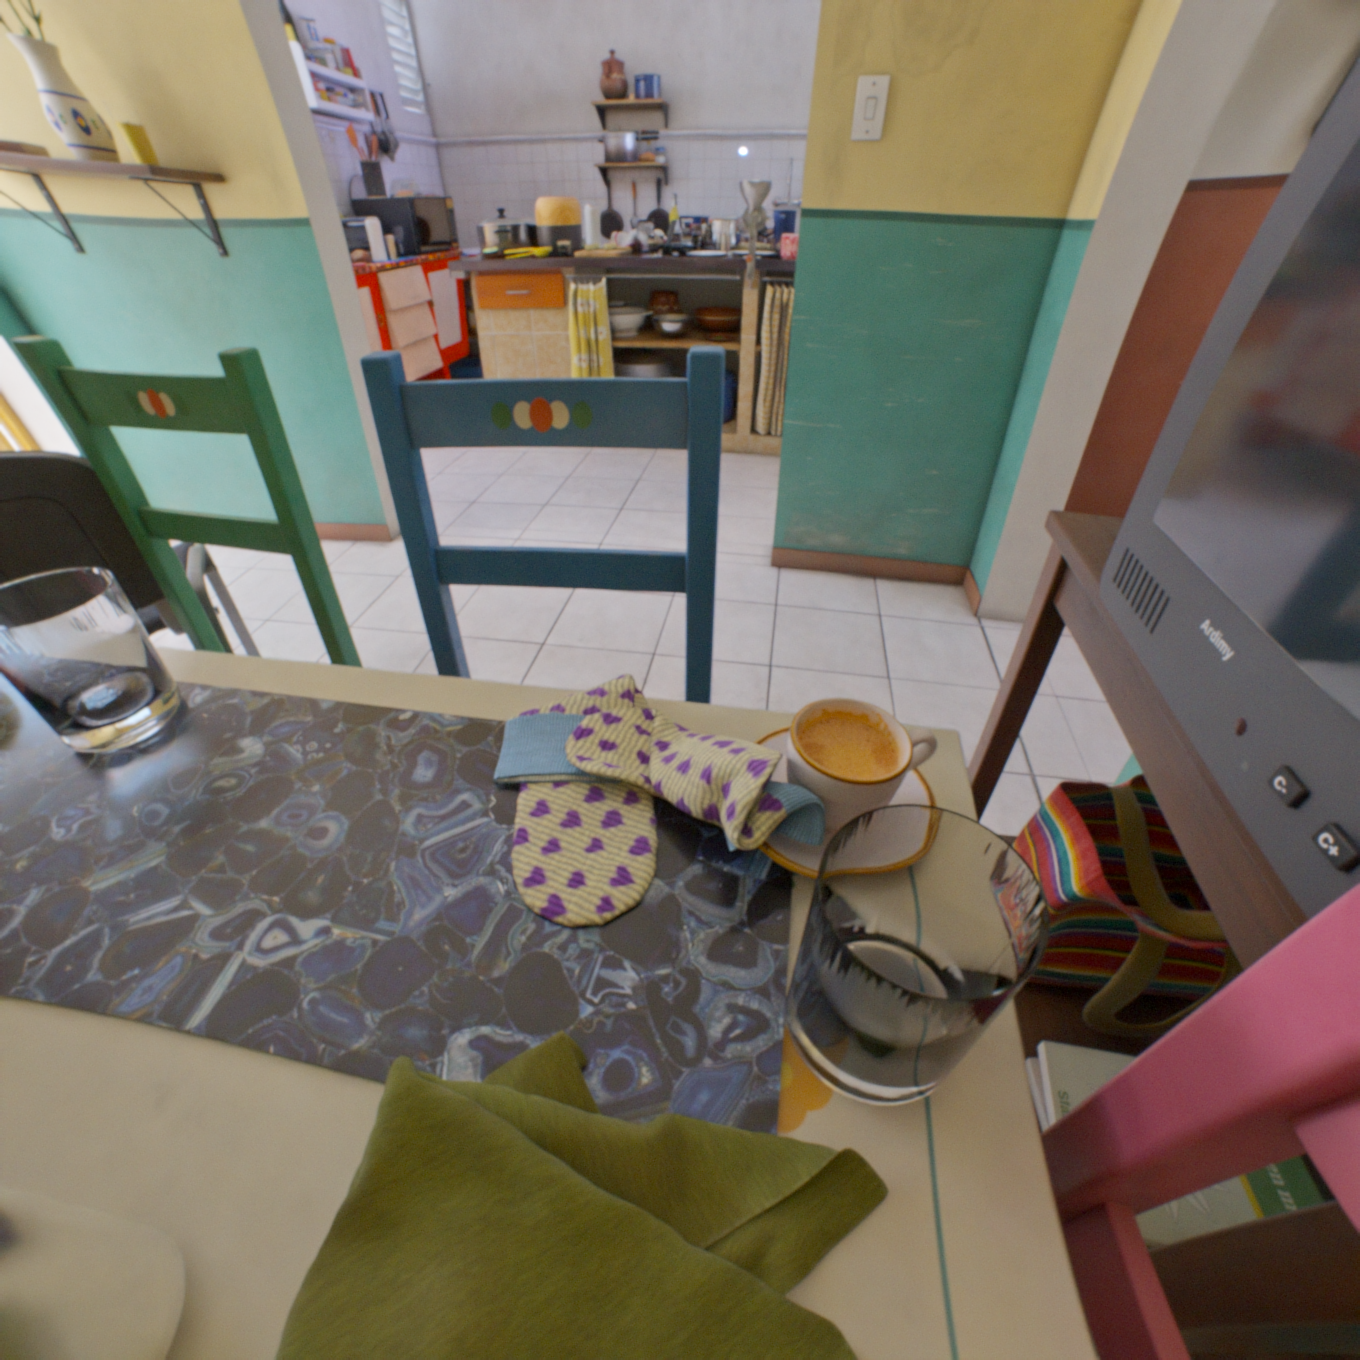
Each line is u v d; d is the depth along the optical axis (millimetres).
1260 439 312
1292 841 274
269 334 1913
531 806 370
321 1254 197
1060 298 1439
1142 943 581
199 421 745
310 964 295
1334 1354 494
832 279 1610
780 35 3522
